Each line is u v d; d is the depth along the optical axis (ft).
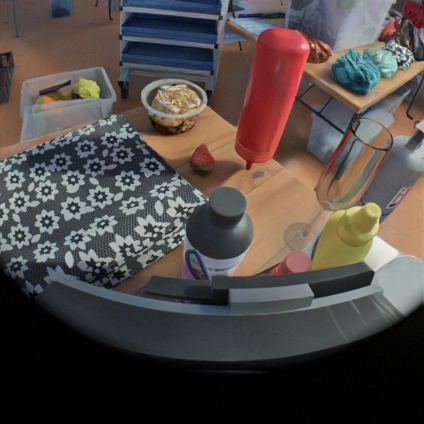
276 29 1.140
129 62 5.475
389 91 2.829
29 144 1.278
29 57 6.664
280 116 1.203
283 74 1.090
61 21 9.485
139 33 5.153
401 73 3.363
